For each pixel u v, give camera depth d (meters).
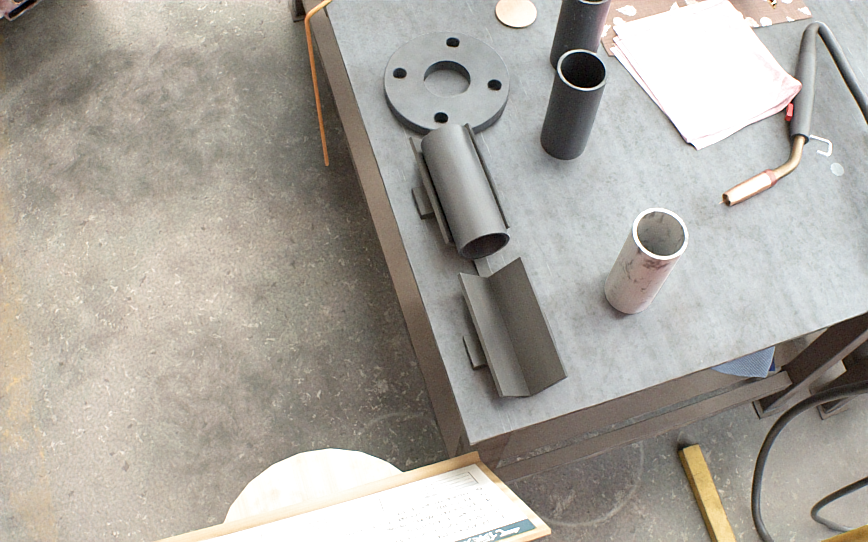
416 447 1.748
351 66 1.170
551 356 0.965
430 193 1.038
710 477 1.704
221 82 2.100
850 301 1.047
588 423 1.592
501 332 0.998
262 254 1.913
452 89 1.158
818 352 1.513
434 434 1.760
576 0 1.040
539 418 0.979
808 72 1.157
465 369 1.000
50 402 1.760
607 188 1.102
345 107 1.860
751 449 1.759
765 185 1.090
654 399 1.613
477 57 1.157
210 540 1.060
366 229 1.944
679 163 1.121
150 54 2.134
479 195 0.999
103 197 1.962
